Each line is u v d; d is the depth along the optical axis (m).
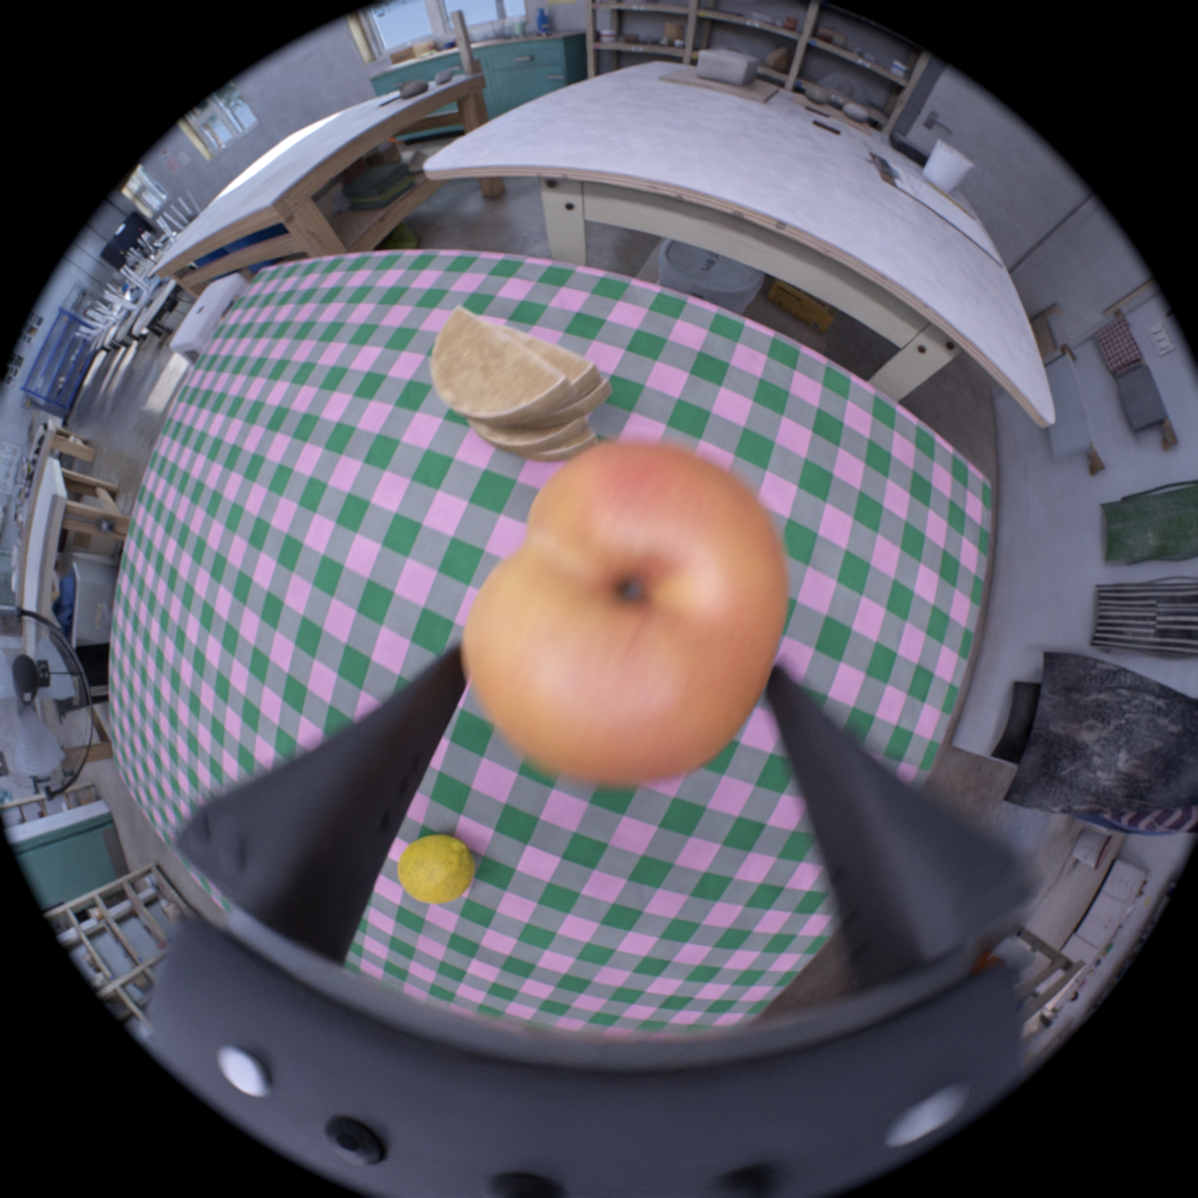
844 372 0.380
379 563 0.373
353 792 0.051
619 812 0.359
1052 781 0.472
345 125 0.410
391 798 0.060
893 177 0.270
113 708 0.367
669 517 0.074
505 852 0.357
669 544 0.075
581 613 0.075
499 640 0.077
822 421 0.376
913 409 1.138
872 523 0.370
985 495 0.371
